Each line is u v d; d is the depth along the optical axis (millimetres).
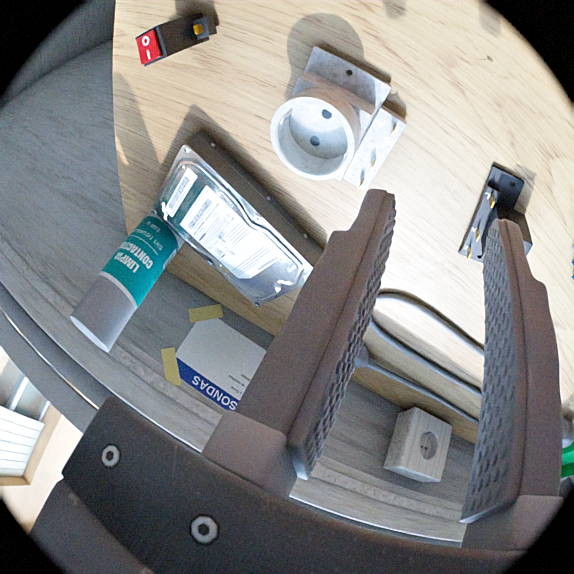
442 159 157
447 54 108
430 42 108
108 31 666
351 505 338
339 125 150
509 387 53
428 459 352
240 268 286
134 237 277
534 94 94
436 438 370
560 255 149
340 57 137
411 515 347
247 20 135
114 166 460
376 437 390
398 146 165
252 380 62
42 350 334
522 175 133
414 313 267
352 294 74
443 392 344
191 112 203
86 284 361
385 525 333
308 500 329
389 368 354
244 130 201
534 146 115
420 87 131
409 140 159
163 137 232
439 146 152
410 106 142
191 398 341
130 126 234
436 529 342
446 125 140
